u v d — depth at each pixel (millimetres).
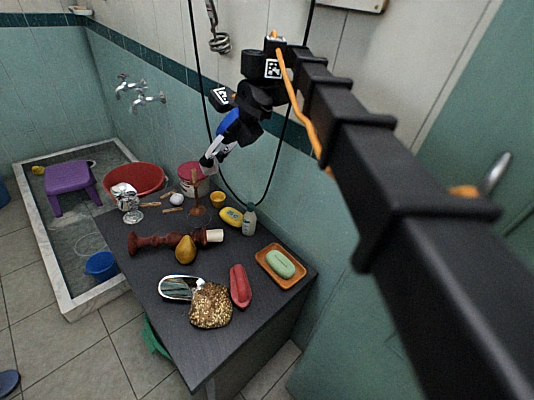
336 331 598
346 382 657
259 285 755
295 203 761
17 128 1687
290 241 856
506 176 265
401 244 120
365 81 476
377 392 578
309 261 820
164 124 1278
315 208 706
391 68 436
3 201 1576
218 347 620
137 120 1573
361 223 163
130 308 1190
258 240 885
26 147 1772
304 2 505
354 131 194
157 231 875
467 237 114
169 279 684
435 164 308
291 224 816
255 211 949
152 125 1411
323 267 779
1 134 1648
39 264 1317
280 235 887
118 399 938
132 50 1220
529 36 217
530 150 244
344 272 718
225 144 587
